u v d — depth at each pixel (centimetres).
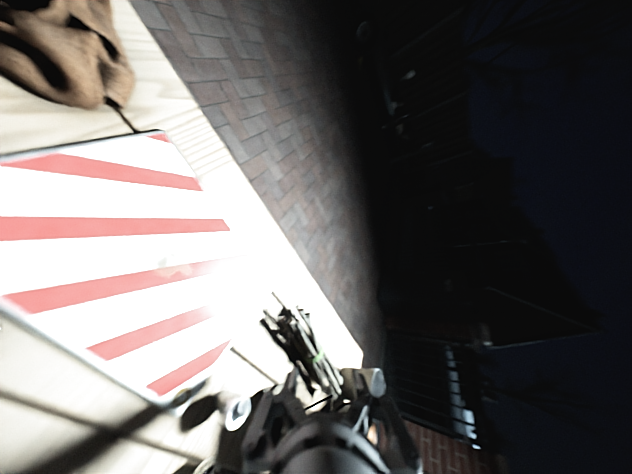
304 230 150.4
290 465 12.0
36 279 14.8
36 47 14.2
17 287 14.1
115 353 17.6
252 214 33.4
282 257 38.0
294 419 16.5
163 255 21.6
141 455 18.5
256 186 116.5
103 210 18.3
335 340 49.7
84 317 16.5
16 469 13.5
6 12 13.2
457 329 231.2
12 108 15.4
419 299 234.4
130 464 17.9
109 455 16.9
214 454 23.6
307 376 39.2
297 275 41.0
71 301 16.0
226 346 26.0
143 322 19.5
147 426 19.1
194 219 24.9
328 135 210.8
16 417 13.7
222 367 25.8
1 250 13.8
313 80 199.5
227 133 104.8
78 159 17.4
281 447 14.3
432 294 231.5
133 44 22.6
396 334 266.8
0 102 15.0
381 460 13.5
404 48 477.1
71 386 15.8
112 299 17.9
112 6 19.7
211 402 24.1
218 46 107.9
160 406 19.8
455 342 225.6
